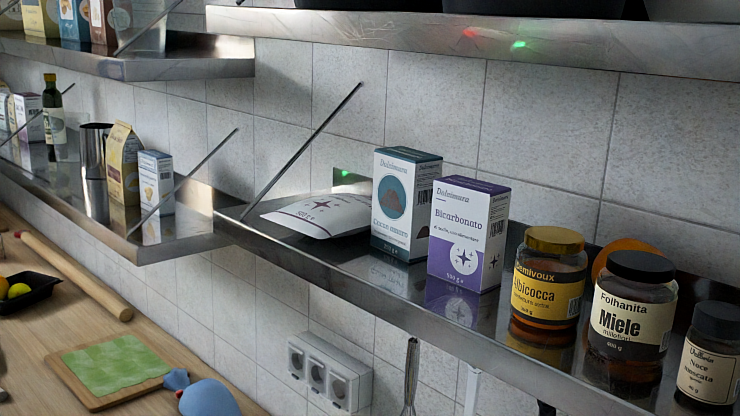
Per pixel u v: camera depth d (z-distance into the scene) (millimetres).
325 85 1198
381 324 1198
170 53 1368
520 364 649
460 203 779
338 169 1206
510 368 659
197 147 1597
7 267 2317
